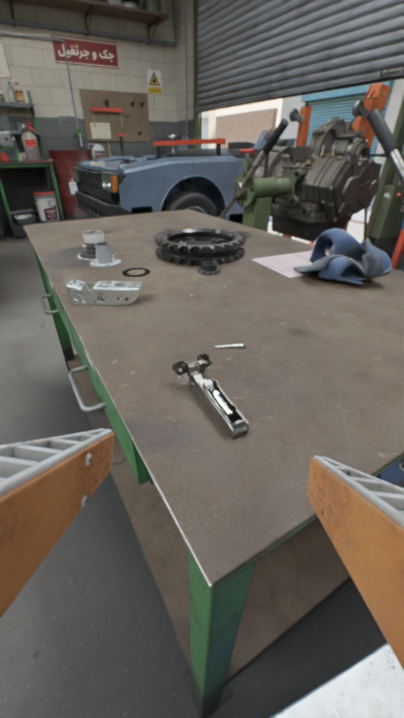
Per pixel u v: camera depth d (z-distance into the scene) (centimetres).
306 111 241.3
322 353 41.0
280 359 39.8
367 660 26.0
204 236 86.1
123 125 489.1
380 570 6.1
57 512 7.1
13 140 395.6
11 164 392.9
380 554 6.2
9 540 5.3
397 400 33.2
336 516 8.3
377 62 243.2
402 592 5.4
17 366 176.0
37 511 6.2
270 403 33.0
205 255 71.6
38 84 418.4
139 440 28.8
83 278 65.2
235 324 47.8
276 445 28.3
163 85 490.7
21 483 5.7
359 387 35.1
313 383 35.7
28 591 85.6
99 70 442.9
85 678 71.1
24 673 71.7
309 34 284.3
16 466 6.6
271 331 46.0
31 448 7.8
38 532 6.3
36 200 431.0
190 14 422.2
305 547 74.8
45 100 430.2
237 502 23.7
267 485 24.9
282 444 28.4
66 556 93.3
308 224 124.6
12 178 454.7
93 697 68.5
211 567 20.0
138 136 507.0
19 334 206.7
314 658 73.9
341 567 71.1
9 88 393.1
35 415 143.4
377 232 259.6
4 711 66.5
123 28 432.7
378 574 6.2
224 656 39.4
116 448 100.1
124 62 452.3
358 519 7.2
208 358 36.3
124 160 318.7
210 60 404.6
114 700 68.2
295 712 23.5
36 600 83.9
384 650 26.5
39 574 89.2
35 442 8.3
